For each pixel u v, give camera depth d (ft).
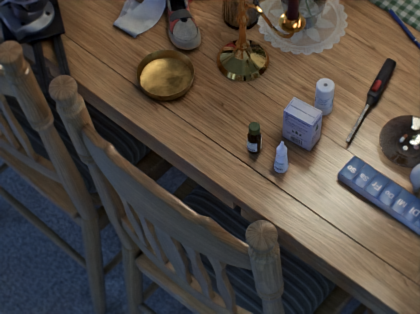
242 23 6.765
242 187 6.585
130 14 7.379
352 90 7.013
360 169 6.564
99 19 7.394
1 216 9.283
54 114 7.992
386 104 6.944
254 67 7.055
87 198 7.264
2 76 6.009
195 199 7.566
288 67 7.129
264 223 5.042
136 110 6.934
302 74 7.094
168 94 6.991
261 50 7.143
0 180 9.504
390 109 6.920
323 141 6.779
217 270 5.823
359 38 7.271
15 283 8.894
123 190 5.703
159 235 6.011
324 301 7.190
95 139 5.714
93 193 7.712
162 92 7.001
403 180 6.601
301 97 6.983
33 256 9.048
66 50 7.235
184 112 6.921
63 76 5.569
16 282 8.899
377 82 6.908
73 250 8.323
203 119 6.888
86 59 7.187
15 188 9.454
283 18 6.444
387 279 6.199
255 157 6.713
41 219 9.265
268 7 7.437
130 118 6.897
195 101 6.972
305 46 7.229
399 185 6.584
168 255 6.294
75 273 8.952
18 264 9.002
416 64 7.136
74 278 8.924
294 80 7.065
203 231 5.349
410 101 6.956
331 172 6.642
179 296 7.228
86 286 8.880
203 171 6.656
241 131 6.830
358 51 7.205
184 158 6.714
